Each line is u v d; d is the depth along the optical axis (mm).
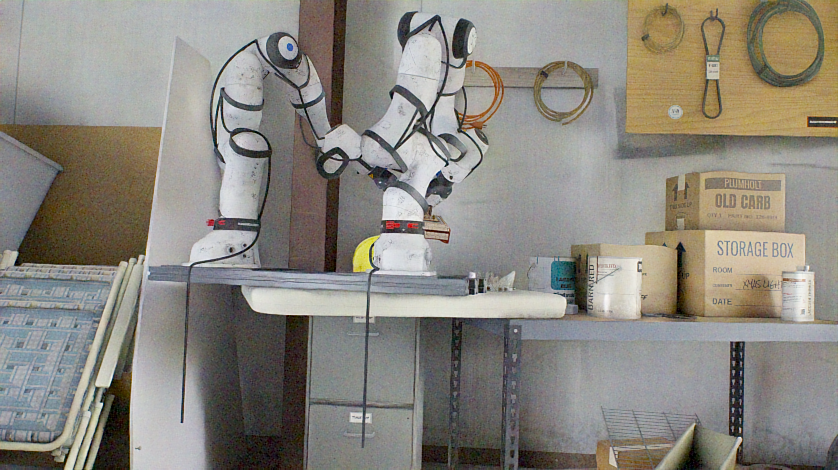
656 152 2855
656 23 2673
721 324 1935
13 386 1917
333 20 2708
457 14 2972
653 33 2672
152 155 3002
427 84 1648
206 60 2906
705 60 2651
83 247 2948
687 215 2338
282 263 2966
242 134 1789
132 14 3091
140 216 2954
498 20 2956
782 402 2783
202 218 2659
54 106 3092
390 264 1585
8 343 1992
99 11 3105
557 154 2896
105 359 1993
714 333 1929
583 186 2878
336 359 2279
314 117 2107
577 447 2844
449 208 2925
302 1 2722
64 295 2117
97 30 3099
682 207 2376
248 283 1717
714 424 2802
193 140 2657
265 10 3040
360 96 2979
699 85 2648
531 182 2899
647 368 2826
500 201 2907
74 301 2105
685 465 2129
